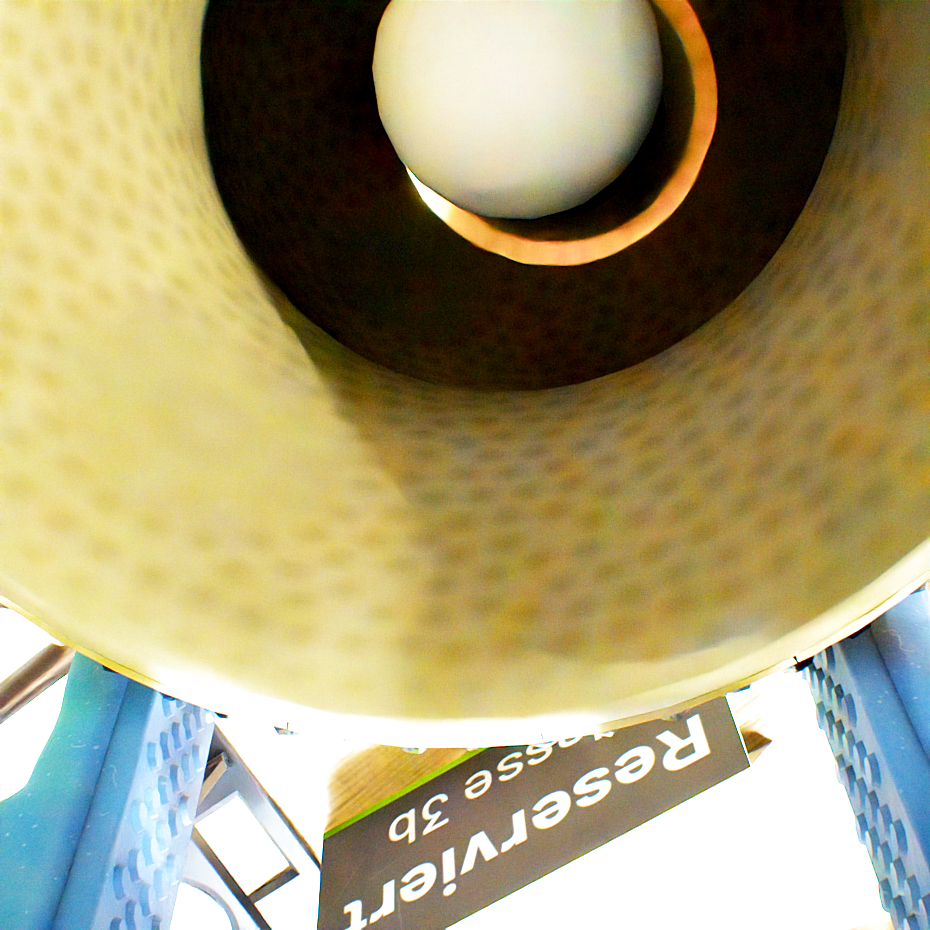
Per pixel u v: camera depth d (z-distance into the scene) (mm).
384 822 399
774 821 395
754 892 400
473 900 351
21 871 125
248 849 417
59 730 144
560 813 358
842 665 137
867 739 130
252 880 419
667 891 403
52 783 135
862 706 130
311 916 418
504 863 355
